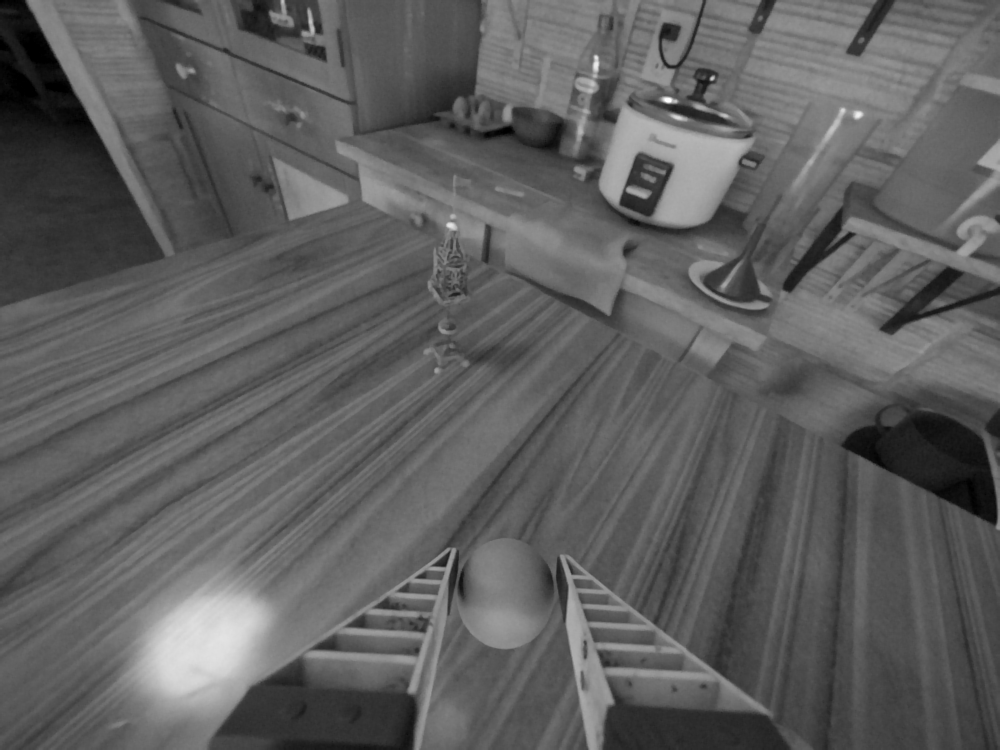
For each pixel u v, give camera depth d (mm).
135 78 1214
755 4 735
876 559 425
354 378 485
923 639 373
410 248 716
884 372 942
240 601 310
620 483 440
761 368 1103
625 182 709
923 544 448
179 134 1370
